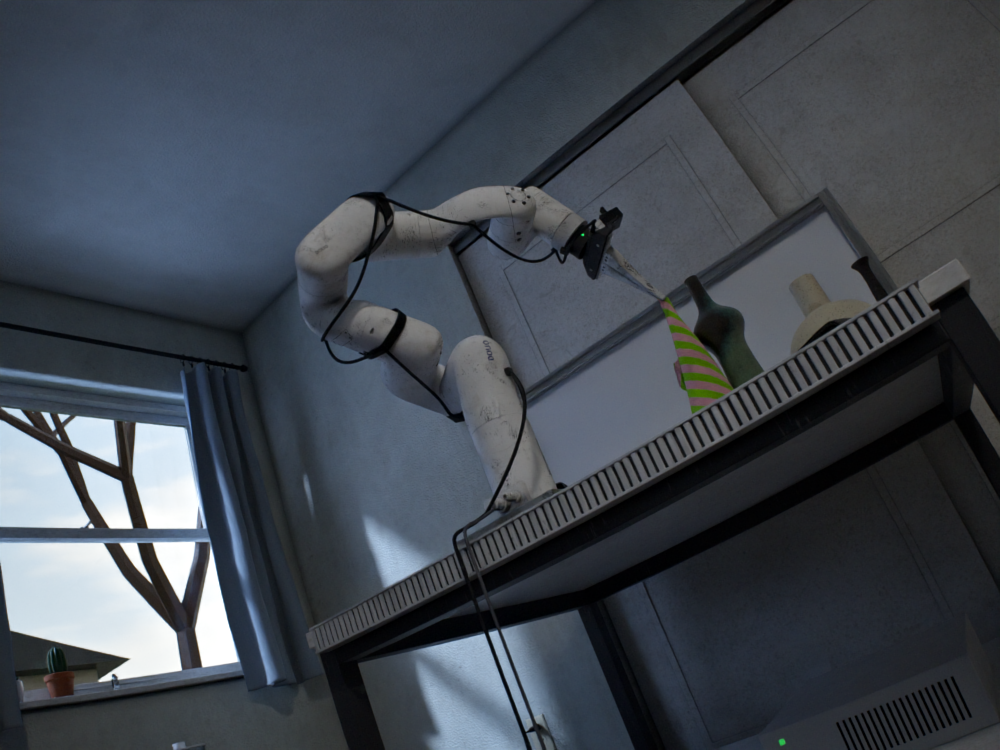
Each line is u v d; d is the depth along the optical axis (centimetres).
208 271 274.6
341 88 221.7
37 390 231.5
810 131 184.6
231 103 209.8
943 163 162.3
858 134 176.4
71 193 213.0
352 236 108.2
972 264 155.9
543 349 223.5
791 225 170.1
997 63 155.5
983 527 147.2
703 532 168.6
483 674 215.1
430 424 242.2
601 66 220.4
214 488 253.5
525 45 233.0
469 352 111.2
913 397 117.9
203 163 226.3
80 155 202.0
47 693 182.6
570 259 222.1
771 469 123.3
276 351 301.1
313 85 216.3
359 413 264.1
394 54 217.3
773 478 134.8
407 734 229.7
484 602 136.8
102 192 218.5
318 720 240.5
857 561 160.3
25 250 224.5
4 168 192.7
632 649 191.5
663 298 123.1
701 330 119.4
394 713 234.4
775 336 170.1
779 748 97.6
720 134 200.9
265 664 222.6
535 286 228.8
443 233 119.1
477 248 245.8
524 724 203.7
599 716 190.0
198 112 207.6
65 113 186.8
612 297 211.3
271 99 214.7
